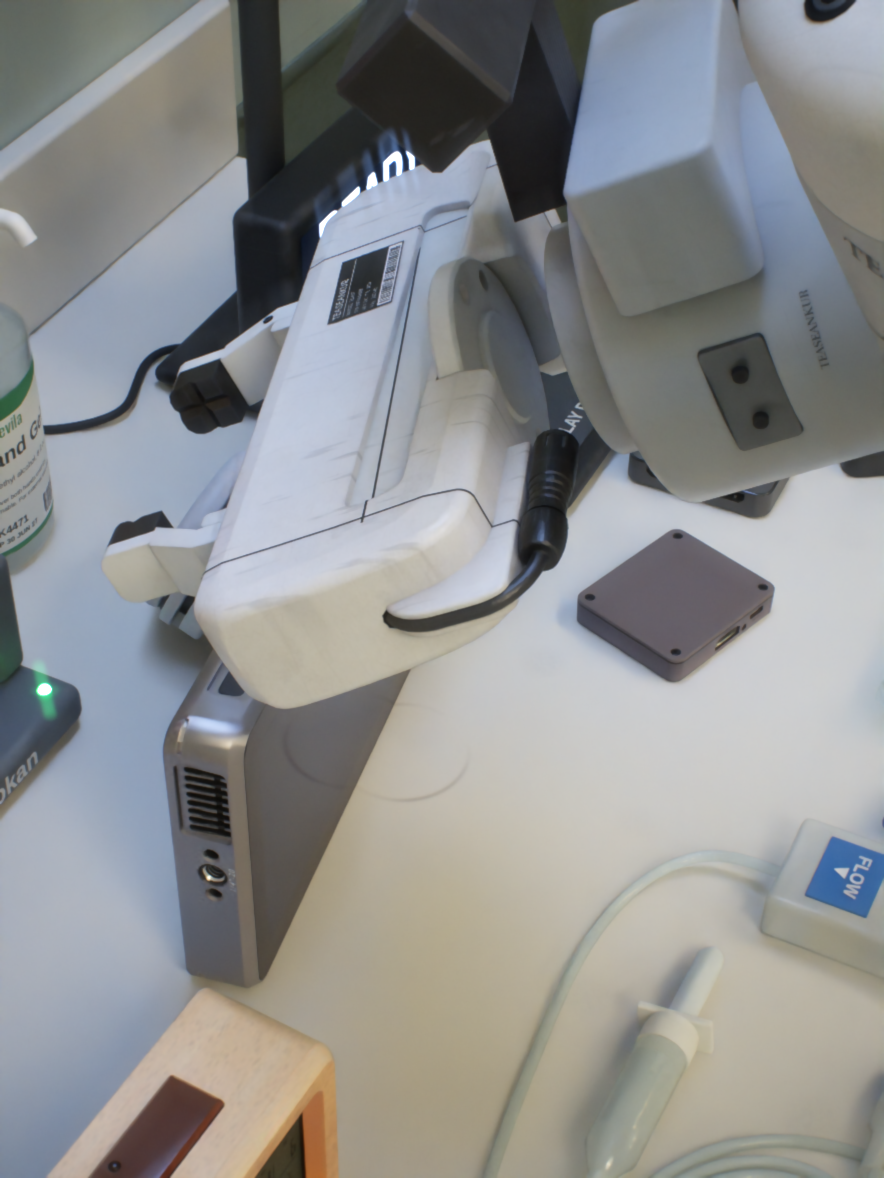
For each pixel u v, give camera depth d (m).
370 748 0.768
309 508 0.502
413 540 0.473
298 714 0.662
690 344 0.483
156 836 0.742
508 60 0.440
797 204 0.470
